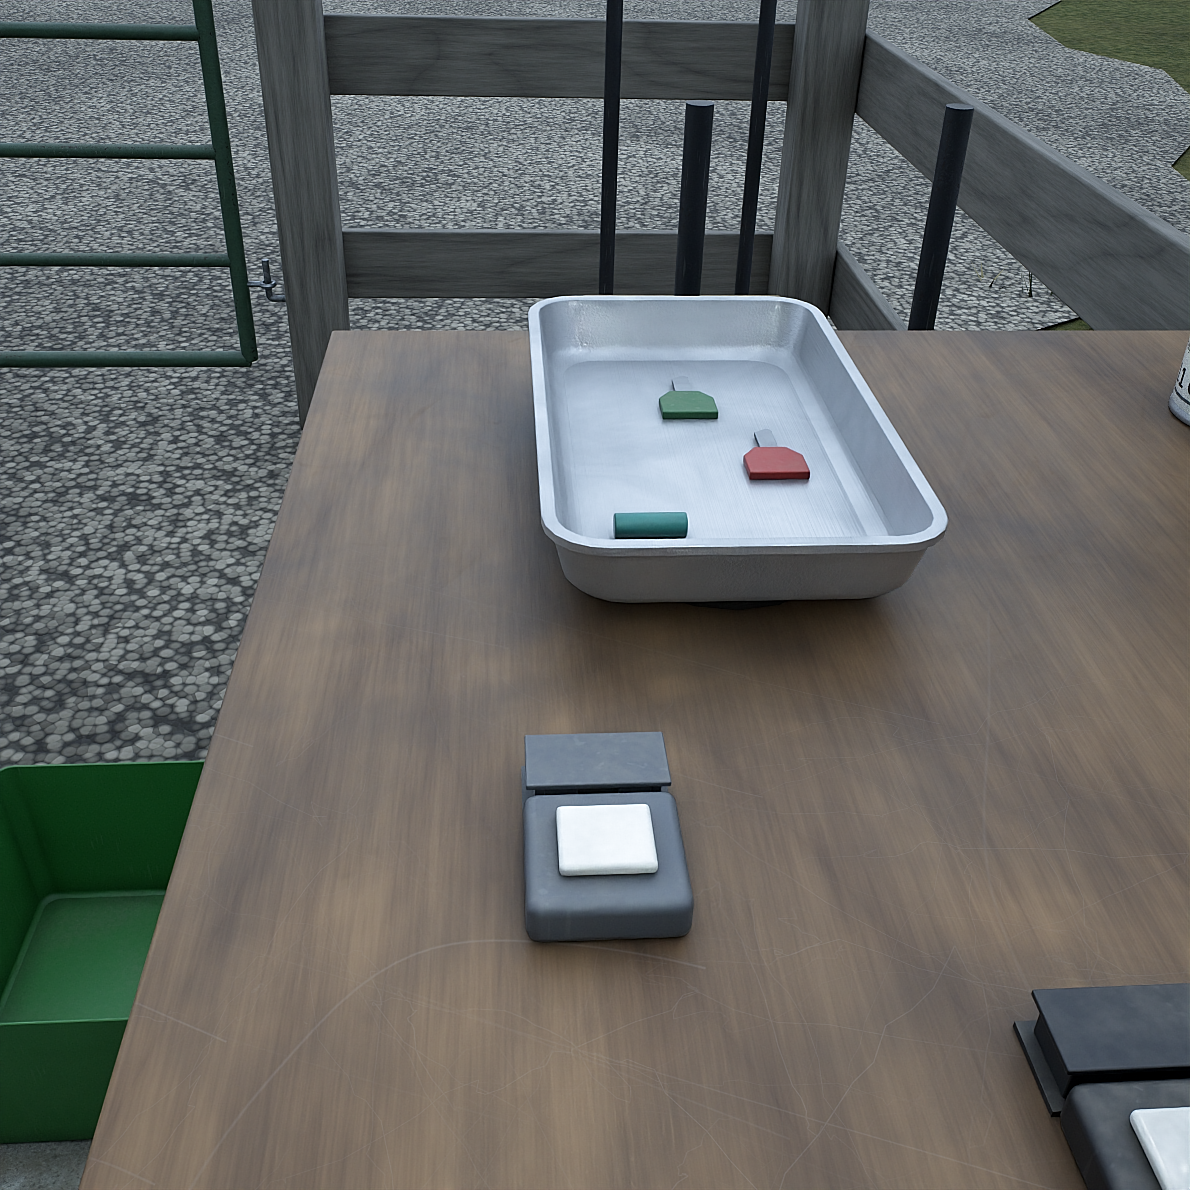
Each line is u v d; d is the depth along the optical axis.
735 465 0.532
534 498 0.527
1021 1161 0.276
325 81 2.282
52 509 2.301
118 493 2.359
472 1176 0.270
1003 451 0.578
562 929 0.319
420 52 2.321
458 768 0.381
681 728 0.400
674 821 0.343
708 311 0.626
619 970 0.318
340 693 0.411
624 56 2.351
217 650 1.945
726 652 0.436
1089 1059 0.281
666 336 0.629
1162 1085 0.277
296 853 0.349
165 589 2.086
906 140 2.048
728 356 0.631
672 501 0.503
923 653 0.439
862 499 0.505
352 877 0.342
